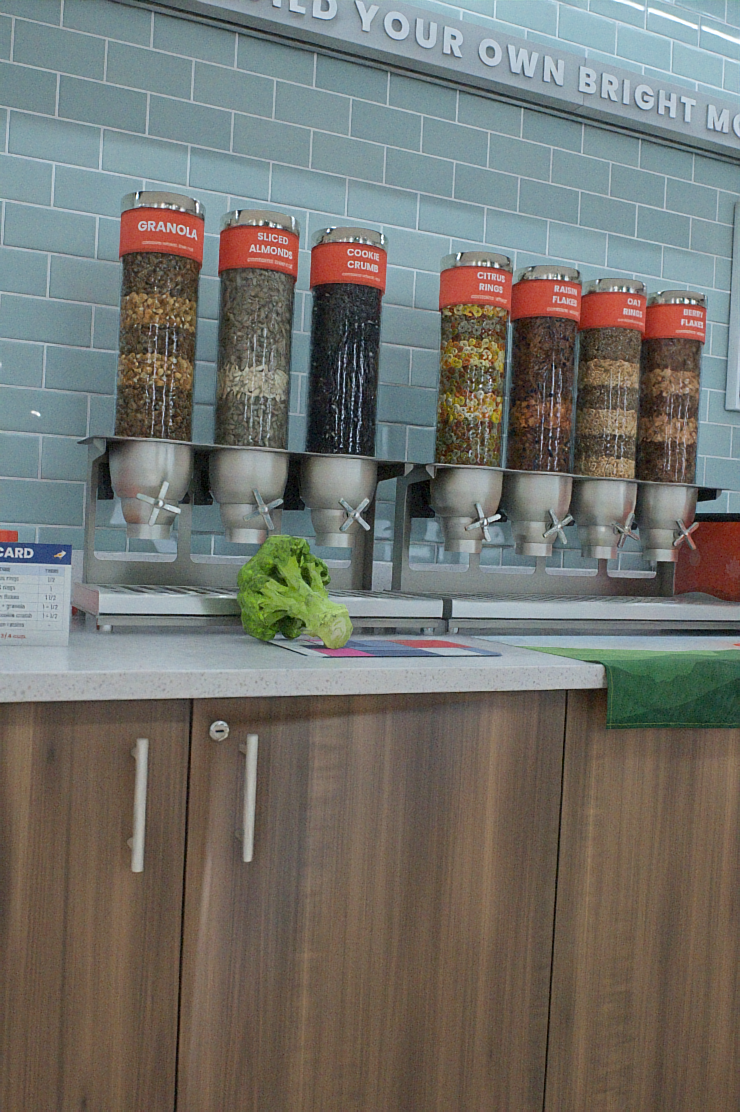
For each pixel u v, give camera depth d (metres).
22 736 1.025
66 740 1.044
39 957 1.040
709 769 1.413
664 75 2.261
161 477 1.508
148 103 1.786
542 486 1.795
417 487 1.821
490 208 2.086
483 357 1.737
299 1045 1.167
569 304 1.799
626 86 2.106
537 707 1.288
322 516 1.657
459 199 2.054
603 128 2.196
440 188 2.034
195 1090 1.116
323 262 1.637
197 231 1.530
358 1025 1.198
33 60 1.700
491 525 2.113
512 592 1.942
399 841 1.212
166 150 1.801
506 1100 1.291
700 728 1.403
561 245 2.161
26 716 1.026
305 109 1.908
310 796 1.161
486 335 1.736
